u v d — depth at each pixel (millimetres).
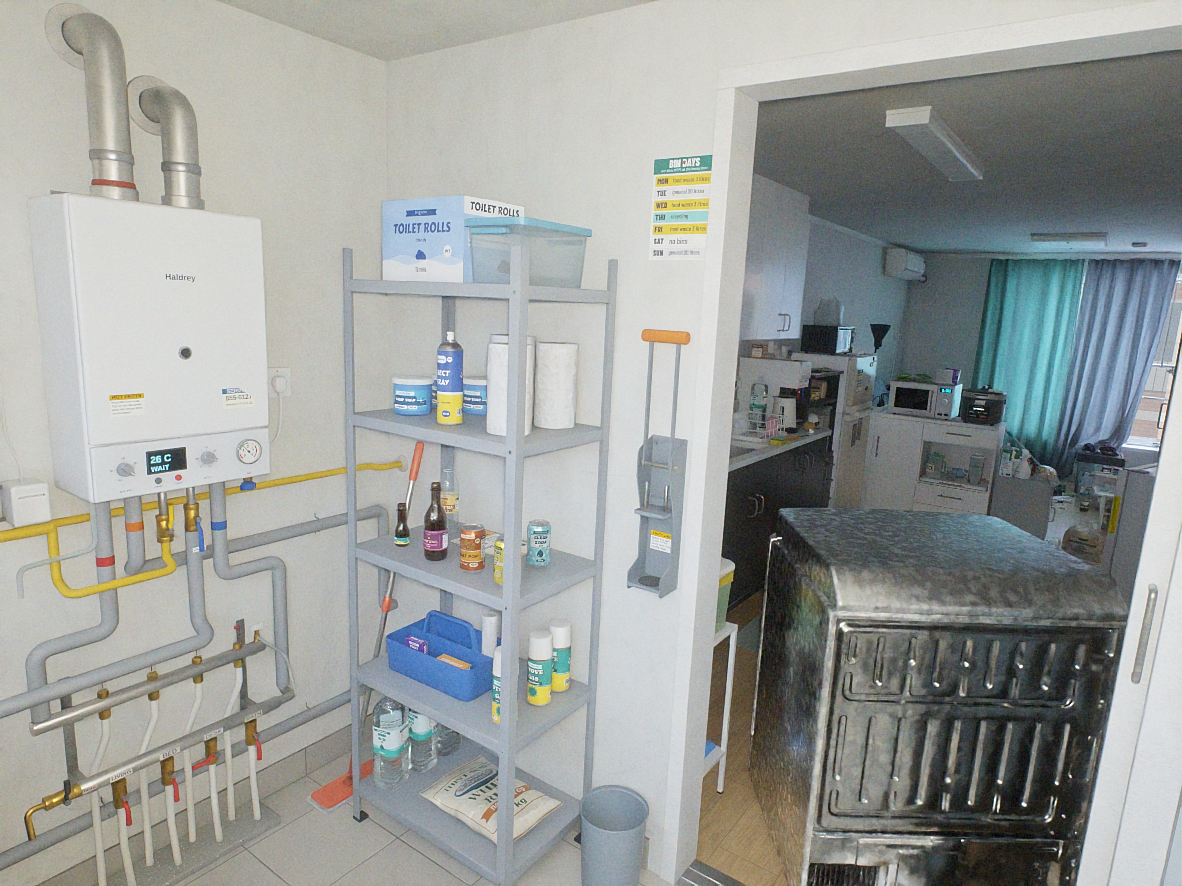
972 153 3184
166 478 1720
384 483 2542
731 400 1888
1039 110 2497
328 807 2276
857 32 1501
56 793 1722
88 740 1880
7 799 1752
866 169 3638
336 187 2225
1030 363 7545
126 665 1784
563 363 1884
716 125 1693
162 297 1651
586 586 2104
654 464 1843
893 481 5676
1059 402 7447
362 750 2591
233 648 2093
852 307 6608
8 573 1687
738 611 3936
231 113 1941
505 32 1999
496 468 2251
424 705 1984
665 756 2019
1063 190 3958
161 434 1694
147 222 1605
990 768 1870
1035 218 5056
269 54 2000
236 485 2104
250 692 2238
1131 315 7084
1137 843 1411
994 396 5193
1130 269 6982
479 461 2290
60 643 1713
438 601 2489
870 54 1485
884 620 1805
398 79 2281
